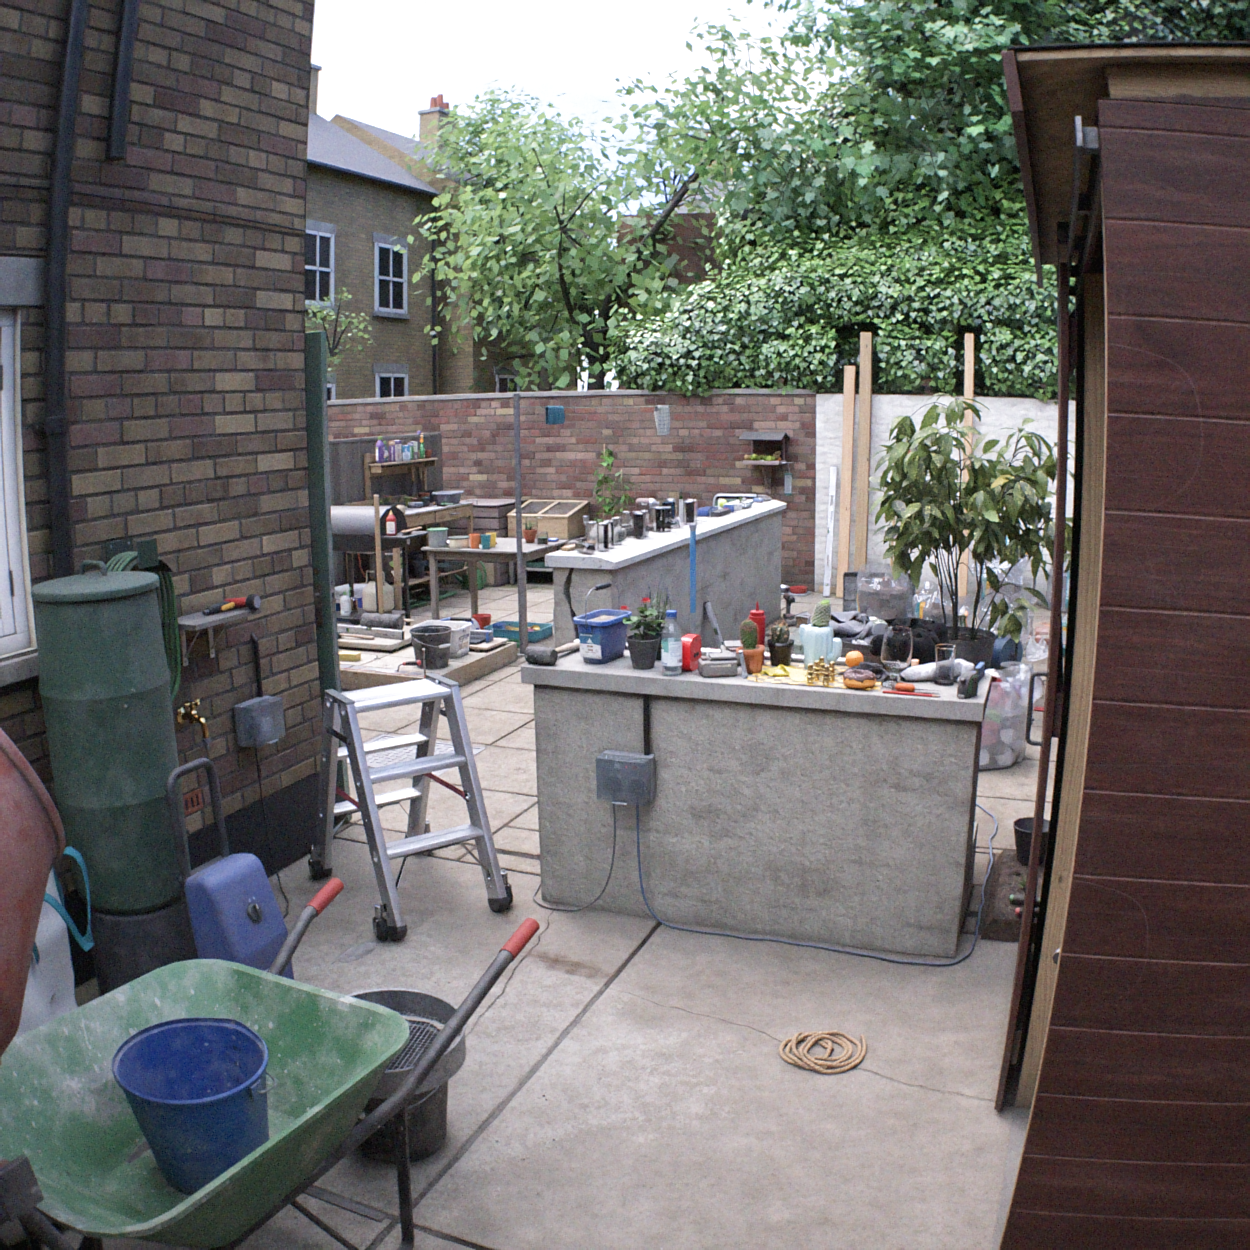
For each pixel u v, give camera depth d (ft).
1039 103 4.472
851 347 32.436
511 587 34.841
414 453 32.648
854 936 11.241
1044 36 30.280
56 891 7.159
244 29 11.068
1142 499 4.110
